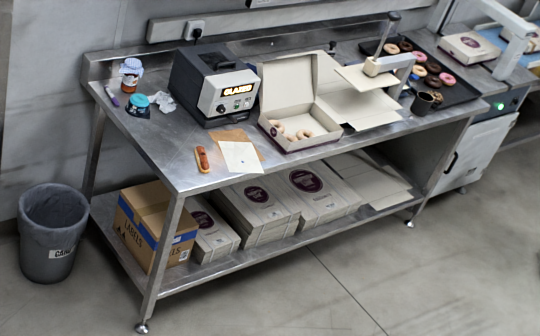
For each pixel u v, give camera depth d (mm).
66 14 2964
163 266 3112
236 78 3067
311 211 3804
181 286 3315
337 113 3383
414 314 3895
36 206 3408
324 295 3836
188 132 3069
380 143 4605
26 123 3209
